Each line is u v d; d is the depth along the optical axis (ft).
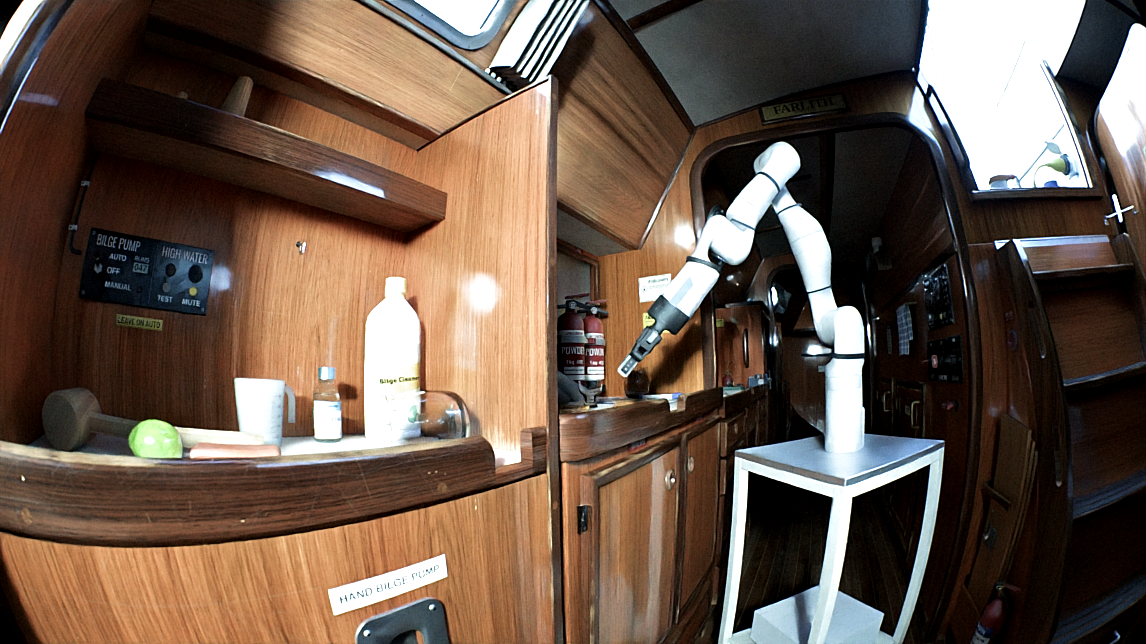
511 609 1.213
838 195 4.989
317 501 0.738
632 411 2.014
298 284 1.645
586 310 4.384
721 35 2.868
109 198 0.754
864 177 4.325
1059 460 1.165
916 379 4.338
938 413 3.337
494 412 1.692
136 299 0.913
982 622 1.270
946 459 2.917
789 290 12.648
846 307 2.488
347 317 1.879
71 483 0.227
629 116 3.389
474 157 1.972
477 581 1.110
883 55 2.721
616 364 4.584
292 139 1.284
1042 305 1.573
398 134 2.112
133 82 0.716
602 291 4.787
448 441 1.127
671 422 2.502
